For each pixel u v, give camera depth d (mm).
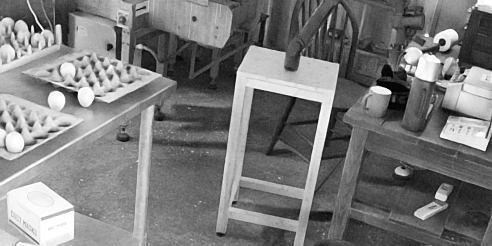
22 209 2515
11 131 1878
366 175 3160
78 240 2611
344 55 5267
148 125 2445
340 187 2904
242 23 3868
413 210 2975
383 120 2744
